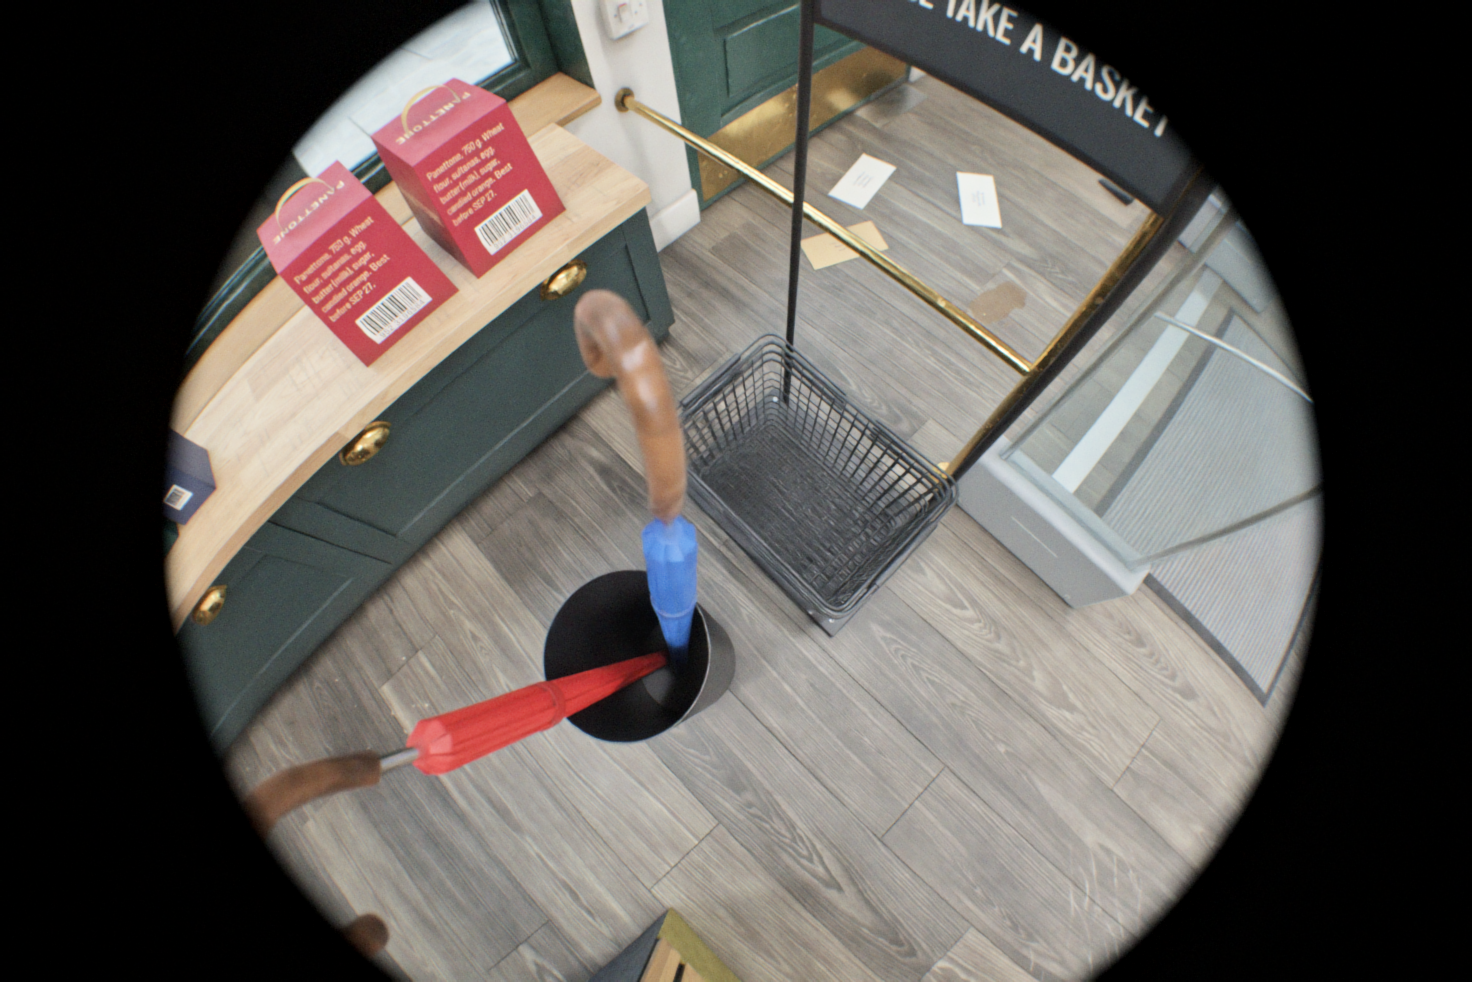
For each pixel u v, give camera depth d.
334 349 0.744
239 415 0.721
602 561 1.107
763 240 1.357
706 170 1.288
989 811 0.920
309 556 0.834
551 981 0.856
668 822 0.944
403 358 0.727
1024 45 0.317
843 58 1.302
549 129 0.874
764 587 1.073
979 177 1.404
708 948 0.868
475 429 0.958
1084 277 1.282
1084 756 0.937
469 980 0.854
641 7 0.810
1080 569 0.909
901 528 0.949
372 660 1.063
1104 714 0.959
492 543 1.132
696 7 0.907
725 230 1.375
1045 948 0.830
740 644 1.040
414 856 0.935
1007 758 0.947
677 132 0.916
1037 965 0.820
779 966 0.855
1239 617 0.988
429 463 0.927
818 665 1.020
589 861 0.927
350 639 1.079
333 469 0.760
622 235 0.875
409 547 1.032
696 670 1.017
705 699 0.654
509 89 0.898
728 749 0.981
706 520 1.124
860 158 1.443
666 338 1.274
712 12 0.940
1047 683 0.985
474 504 1.163
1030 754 0.946
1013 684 0.989
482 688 1.036
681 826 0.941
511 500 1.161
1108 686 0.974
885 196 1.392
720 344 1.261
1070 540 0.878
